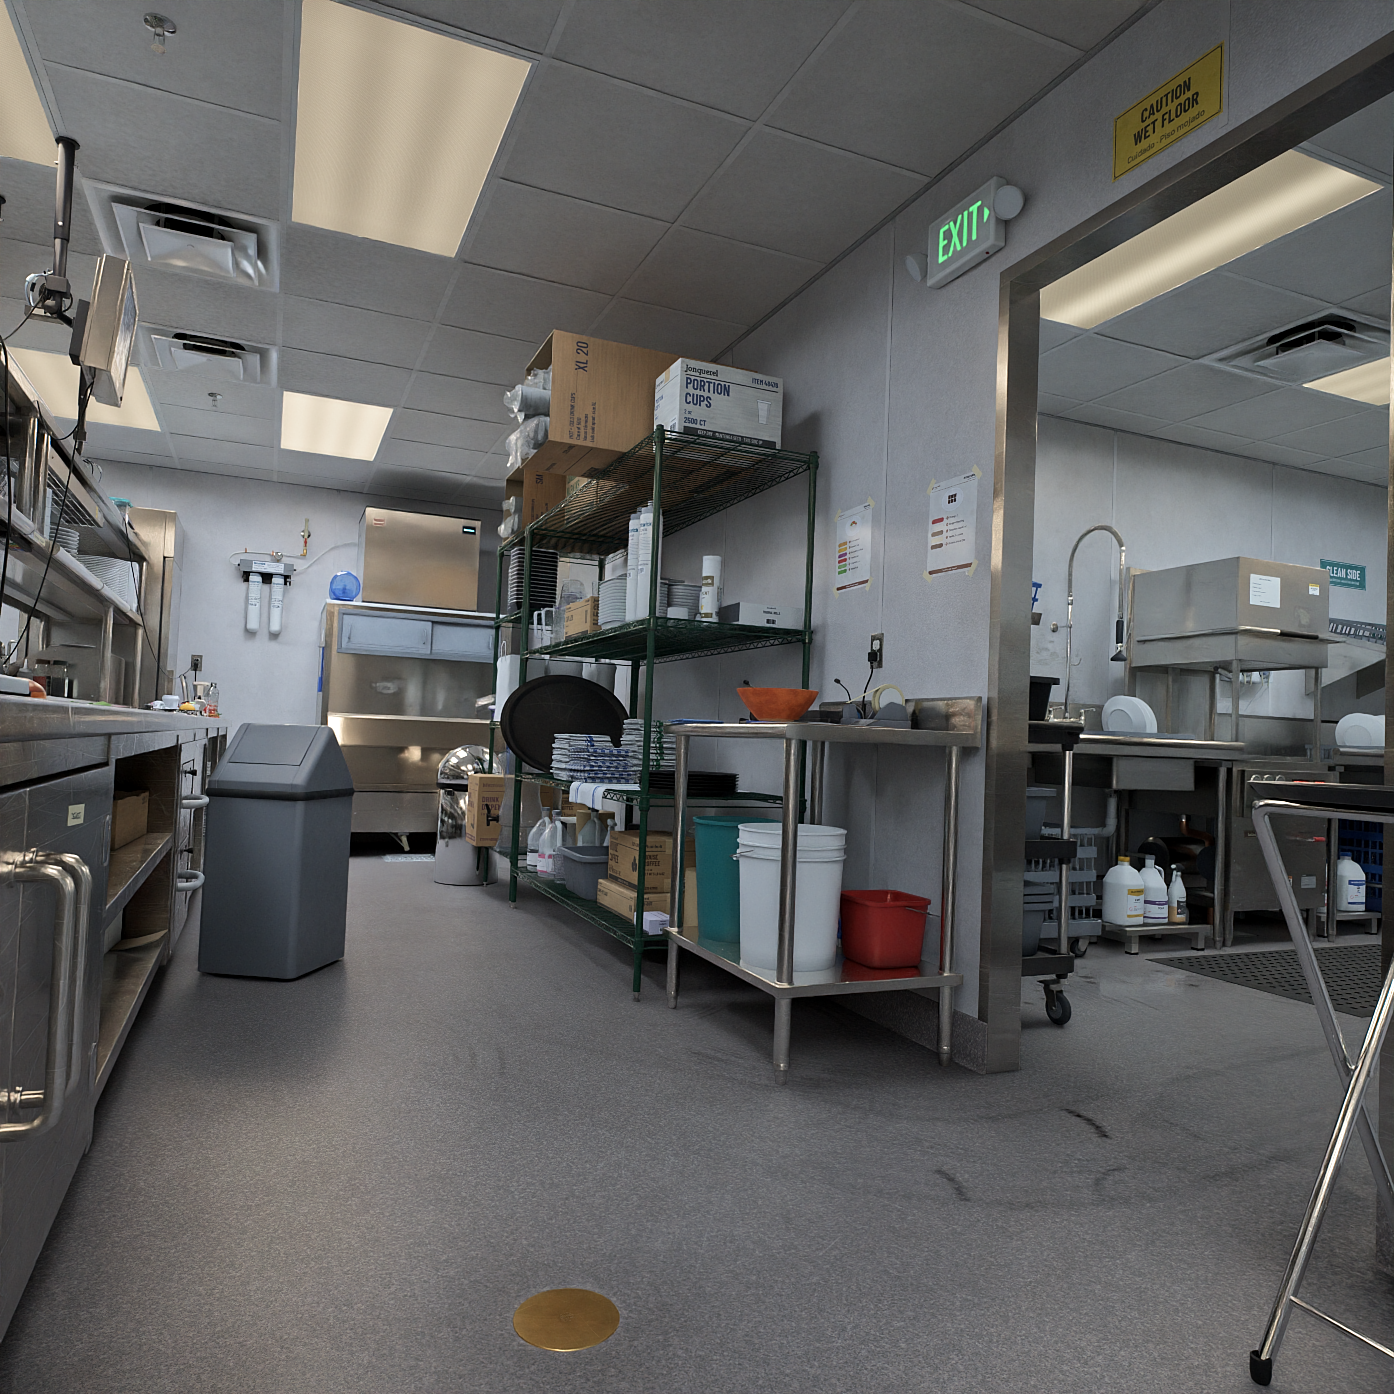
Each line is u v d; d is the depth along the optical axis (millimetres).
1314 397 4662
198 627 6881
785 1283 1556
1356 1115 1428
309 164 3059
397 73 2618
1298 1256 1385
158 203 3629
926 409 3007
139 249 3637
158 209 3629
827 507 3521
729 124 2779
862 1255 1652
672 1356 1361
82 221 3470
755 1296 1516
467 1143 2037
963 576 2805
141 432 6004
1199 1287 1594
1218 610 4647
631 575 3570
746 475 3782
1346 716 5384
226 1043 2610
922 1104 2367
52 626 5952
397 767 6411
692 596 3815
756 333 4129
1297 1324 1500
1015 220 2679
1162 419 5037
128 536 5298
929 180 3007
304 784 3274
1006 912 2642
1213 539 5513
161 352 4624
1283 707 5714
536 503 4984
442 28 2440
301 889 3272
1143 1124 2295
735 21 2382
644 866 3208
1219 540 5532
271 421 5681
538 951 3868
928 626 2943
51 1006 1005
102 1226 1647
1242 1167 2073
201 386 5134
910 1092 2446
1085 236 2436
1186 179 2180
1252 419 4995
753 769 3950
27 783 1106
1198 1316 1510
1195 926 4415
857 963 2737
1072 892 4282
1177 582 4866
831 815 3391
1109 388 4652
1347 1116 1429
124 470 6720
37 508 3352
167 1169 1865
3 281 3980
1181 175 2179
